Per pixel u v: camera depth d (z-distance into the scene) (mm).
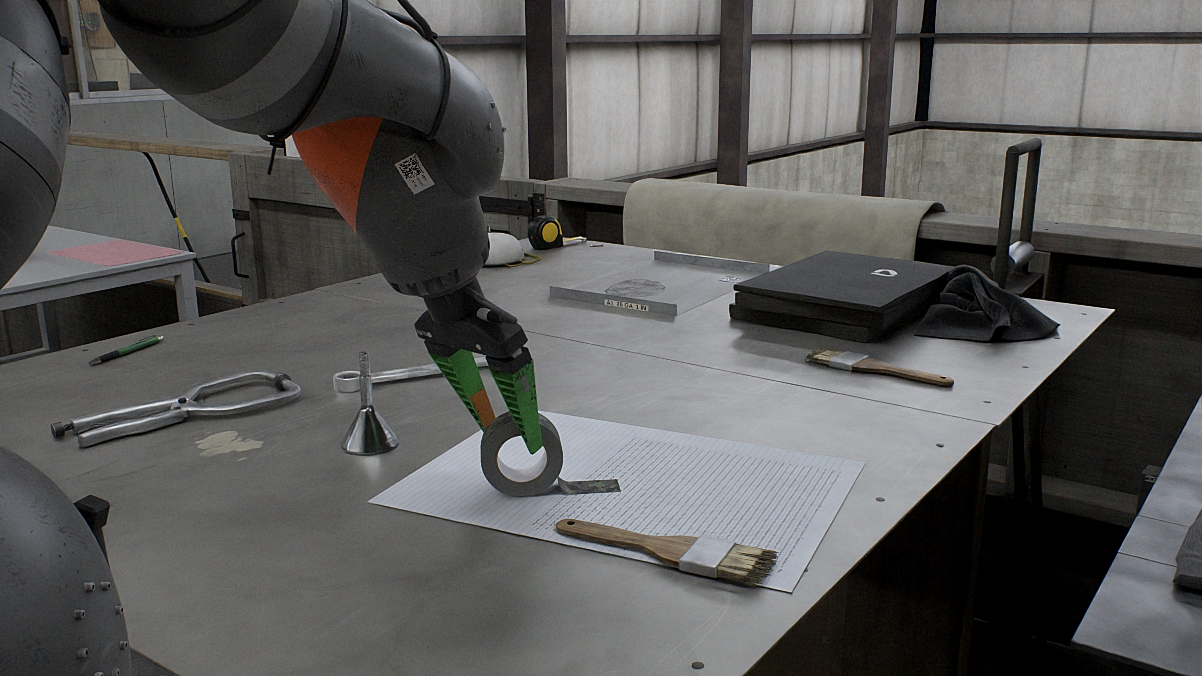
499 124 866
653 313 1715
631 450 1148
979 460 1774
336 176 841
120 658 392
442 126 791
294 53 680
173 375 1414
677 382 1376
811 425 1223
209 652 778
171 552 929
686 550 904
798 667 1336
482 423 1041
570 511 1002
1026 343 1540
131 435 1202
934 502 1875
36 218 455
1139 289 2048
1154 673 875
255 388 1360
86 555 387
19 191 437
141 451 1155
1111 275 2072
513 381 941
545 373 1415
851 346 1529
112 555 924
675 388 1353
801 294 1574
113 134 4125
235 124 716
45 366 1456
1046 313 1704
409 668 757
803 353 1497
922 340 1557
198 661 767
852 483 1062
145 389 1359
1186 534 1042
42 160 450
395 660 767
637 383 1373
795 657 1335
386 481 1075
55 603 359
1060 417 2192
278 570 897
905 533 1922
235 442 1177
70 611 364
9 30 441
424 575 887
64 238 3889
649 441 1174
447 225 874
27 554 357
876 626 2002
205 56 646
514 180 2771
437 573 890
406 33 773
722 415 1256
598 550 926
